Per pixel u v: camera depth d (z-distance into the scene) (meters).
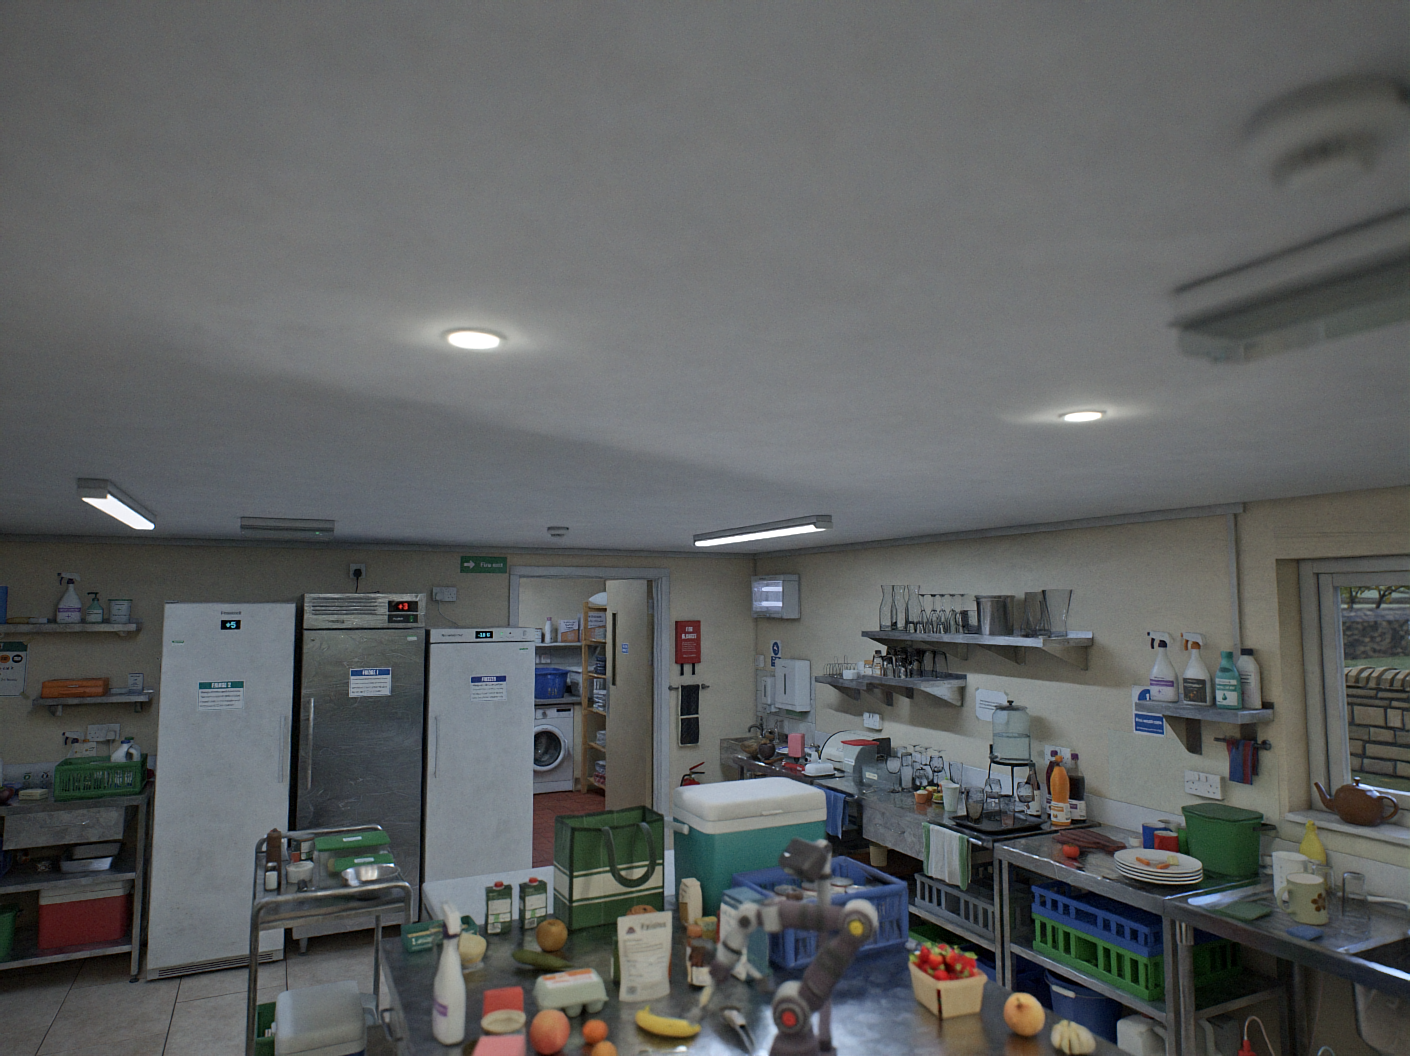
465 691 5.057
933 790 4.375
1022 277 1.033
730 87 0.652
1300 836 3.111
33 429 1.922
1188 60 0.620
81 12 0.569
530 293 1.084
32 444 2.102
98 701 4.650
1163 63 0.624
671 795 6.264
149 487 2.877
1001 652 4.253
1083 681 3.965
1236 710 3.174
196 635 4.504
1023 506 3.471
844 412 1.761
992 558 4.492
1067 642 3.856
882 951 2.423
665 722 6.269
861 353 1.346
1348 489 2.963
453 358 1.371
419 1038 1.940
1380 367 1.429
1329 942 2.531
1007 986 3.479
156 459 2.322
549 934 2.412
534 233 0.909
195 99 0.667
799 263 0.990
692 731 6.298
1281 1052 3.095
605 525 4.289
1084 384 1.538
